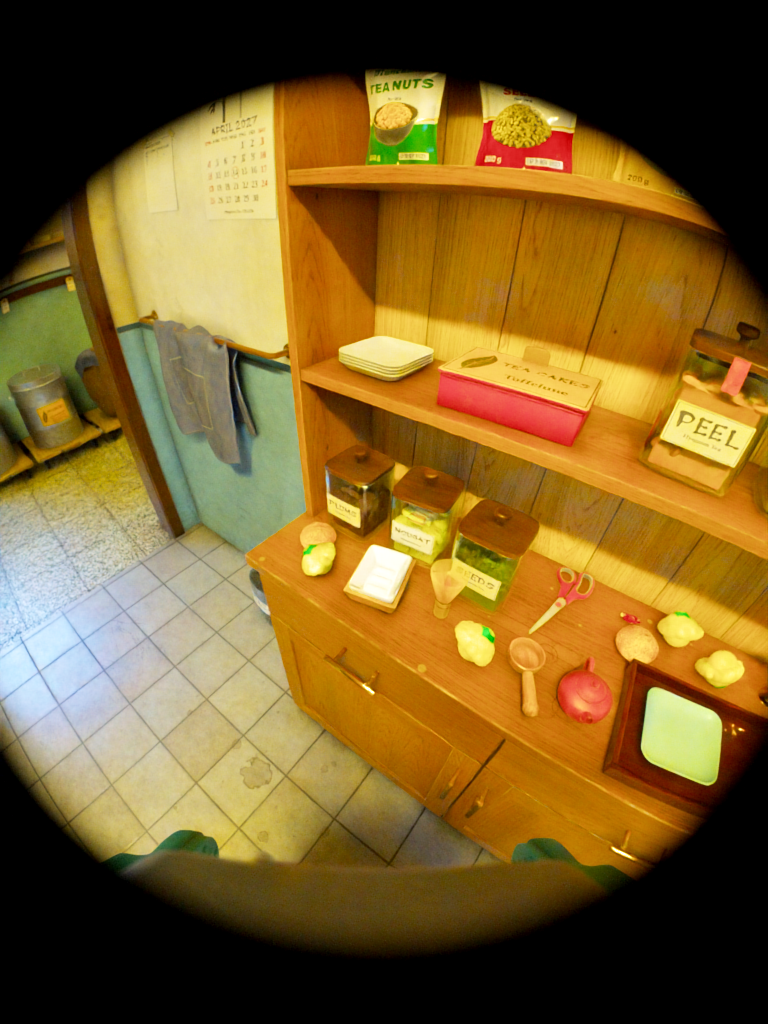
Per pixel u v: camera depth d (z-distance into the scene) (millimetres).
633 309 502
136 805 1041
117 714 1252
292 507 1372
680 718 537
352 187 523
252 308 976
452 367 535
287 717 1296
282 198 496
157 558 1822
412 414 569
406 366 610
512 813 738
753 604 588
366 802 1107
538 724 548
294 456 1203
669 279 455
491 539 617
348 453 798
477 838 934
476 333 660
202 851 83
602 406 598
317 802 1100
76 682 1322
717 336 396
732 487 441
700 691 553
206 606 1629
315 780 1148
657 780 473
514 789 656
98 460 2453
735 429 372
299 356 647
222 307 1044
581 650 645
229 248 911
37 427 2233
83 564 1765
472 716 574
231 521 1769
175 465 1770
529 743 527
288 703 1334
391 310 733
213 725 1257
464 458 811
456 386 535
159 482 1724
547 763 521
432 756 814
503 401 508
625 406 576
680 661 626
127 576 1727
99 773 1095
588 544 738
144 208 1018
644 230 441
